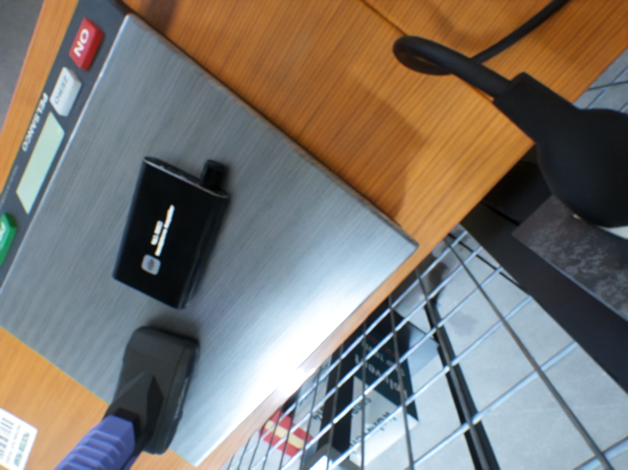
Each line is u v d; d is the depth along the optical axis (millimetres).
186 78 206
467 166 250
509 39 215
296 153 208
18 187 286
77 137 229
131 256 232
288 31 243
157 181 212
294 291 237
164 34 258
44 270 268
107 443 205
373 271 223
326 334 243
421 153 253
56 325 283
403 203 266
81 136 229
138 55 206
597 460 132
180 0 249
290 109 259
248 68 255
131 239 228
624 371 131
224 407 279
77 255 258
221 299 249
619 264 101
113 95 216
